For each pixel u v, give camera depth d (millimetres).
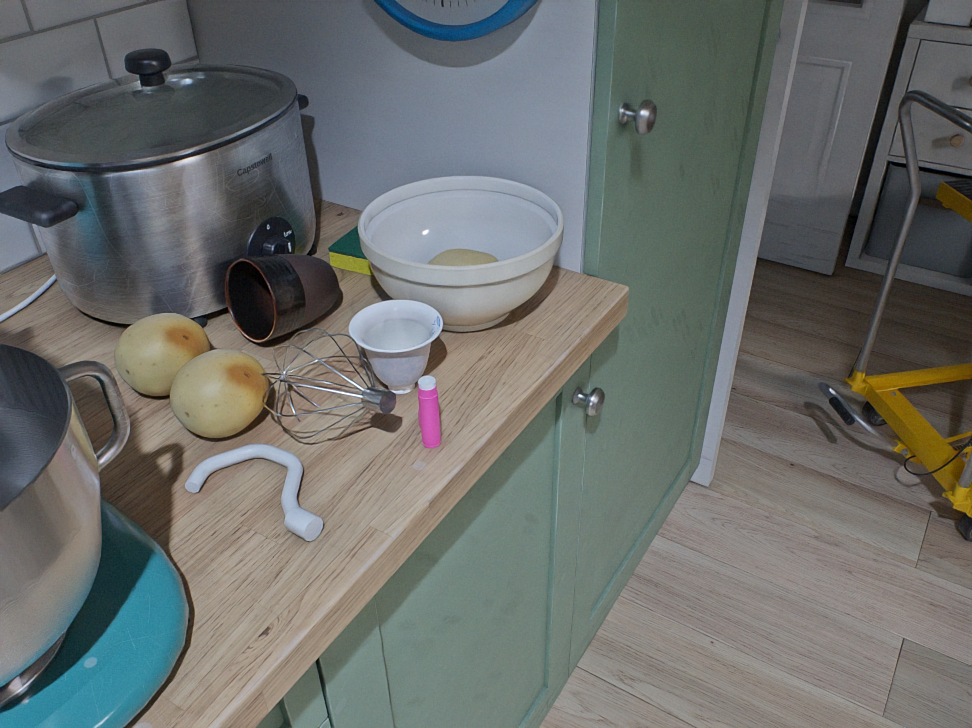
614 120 827
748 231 1543
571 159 859
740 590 1694
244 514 637
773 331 2441
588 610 1343
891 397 2015
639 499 1441
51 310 878
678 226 1147
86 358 806
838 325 2461
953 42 2260
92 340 831
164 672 507
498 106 873
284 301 777
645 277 1091
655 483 1508
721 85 1117
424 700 889
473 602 923
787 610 1653
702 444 1732
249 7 987
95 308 823
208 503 647
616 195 894
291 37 976
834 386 2228
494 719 1120
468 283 742
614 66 788
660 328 1226
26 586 403
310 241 939
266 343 822
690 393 1527
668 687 1522
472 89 879
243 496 653
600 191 861
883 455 2009
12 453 532
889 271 1825
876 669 1544
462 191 897
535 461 953
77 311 875
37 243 967
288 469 661
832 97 2400
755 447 2039
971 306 2532
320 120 1020
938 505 1874
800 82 2422
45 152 739
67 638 507
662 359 1288
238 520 632
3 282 926
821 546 1783
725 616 1644
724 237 1385
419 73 905
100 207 748
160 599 534
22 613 408
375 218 848
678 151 1049
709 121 1120
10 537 387
